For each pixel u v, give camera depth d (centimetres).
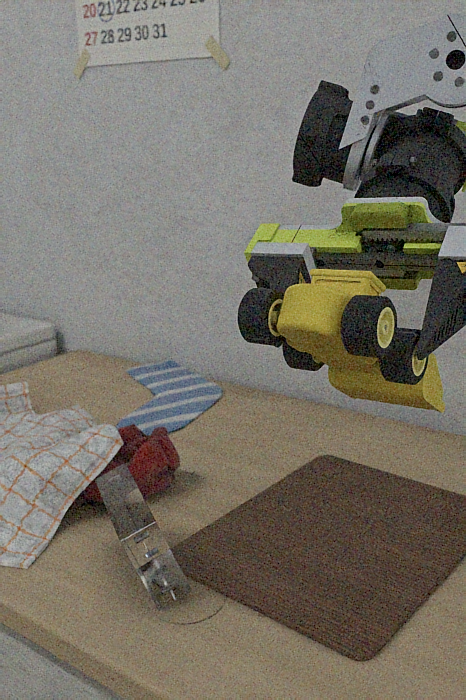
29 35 113.4
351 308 35.1
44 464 66.2
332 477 74.1
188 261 105.5
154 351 114.7
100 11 103.1
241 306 38.7
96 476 68.1
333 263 46.3
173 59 97.5
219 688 47.0
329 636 50.8
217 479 75.4
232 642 51.2
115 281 116.0
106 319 119.6
